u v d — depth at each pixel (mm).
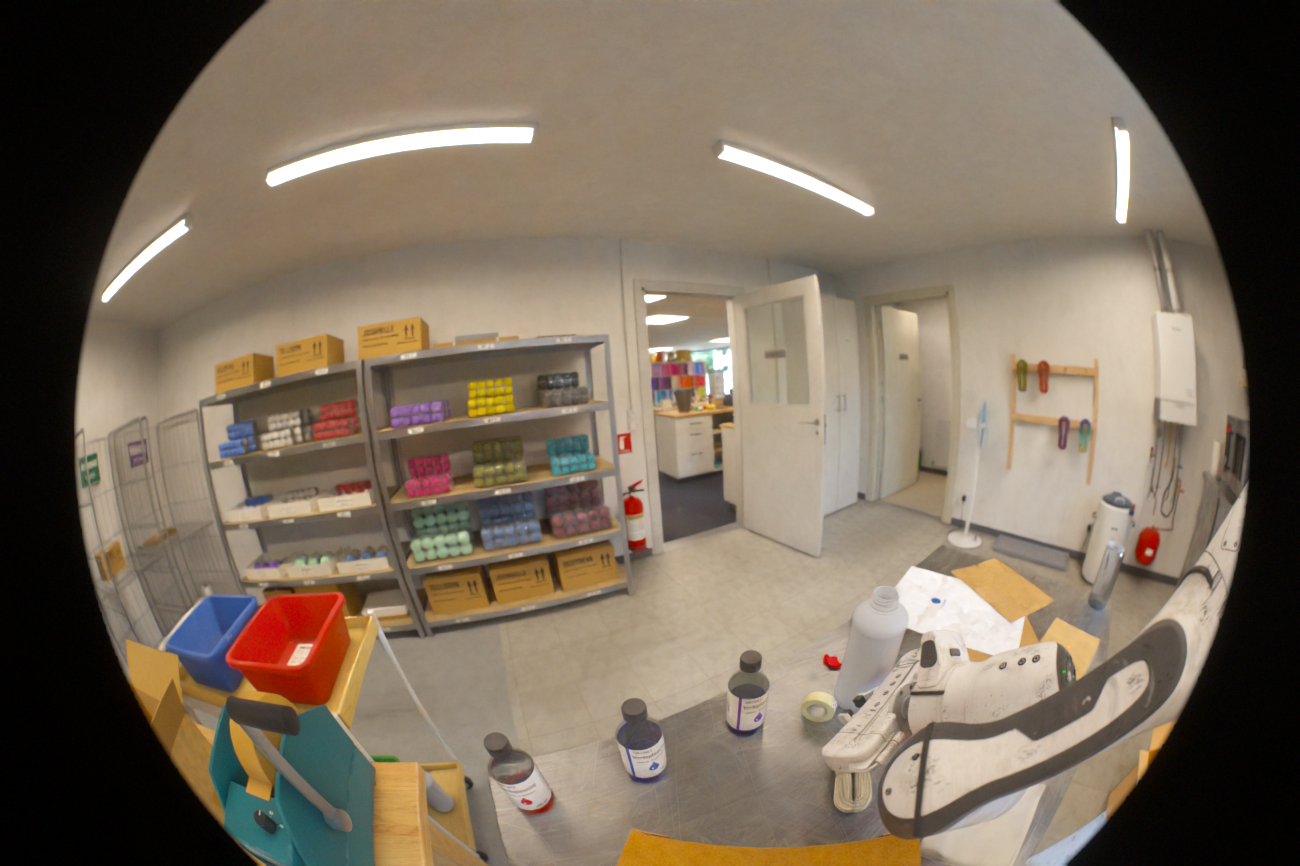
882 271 2991
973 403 2388
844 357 3224
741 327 2974
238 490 1377
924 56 482
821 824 238
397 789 251
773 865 166
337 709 390
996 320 2045
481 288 2144
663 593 2356
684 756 396
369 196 1130
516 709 1314
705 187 1748
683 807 305
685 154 1397
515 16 456
